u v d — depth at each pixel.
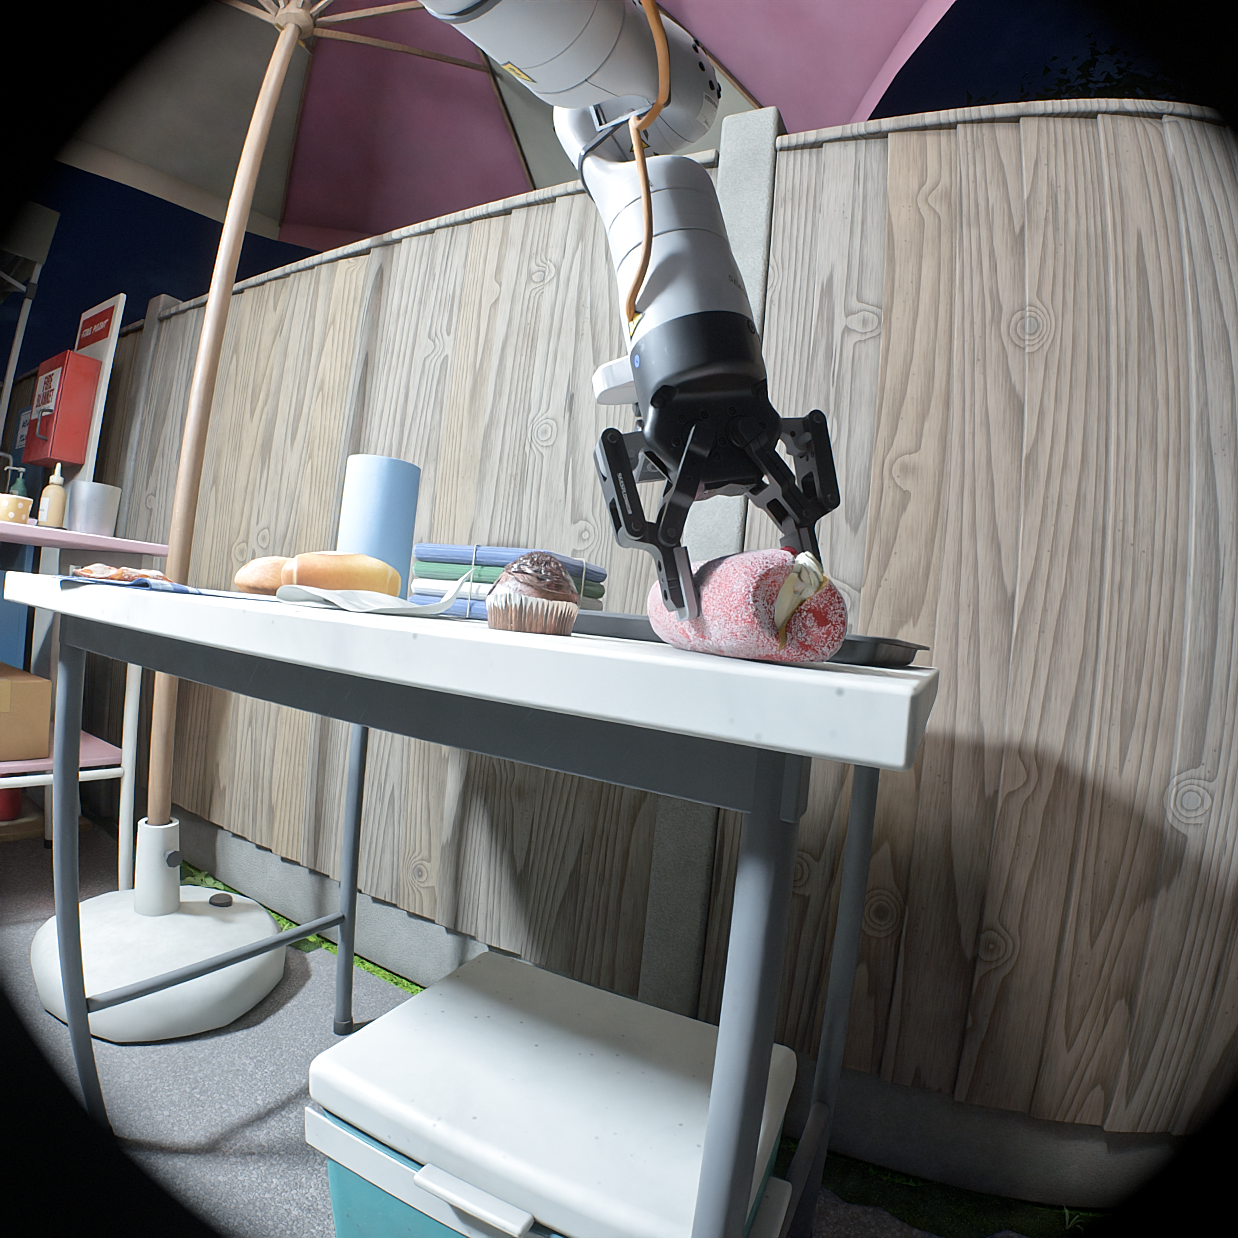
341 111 1.952
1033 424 0.807
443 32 1.728
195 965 0.794
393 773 1.242
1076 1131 0.734
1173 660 0.730
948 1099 0.809
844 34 1.385
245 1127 0.768
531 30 0.262
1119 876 0.735
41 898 1.220
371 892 1.247
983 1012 0.784
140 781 1.665
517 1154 0.444
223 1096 0.816
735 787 0.314
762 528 0.958
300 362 1.450
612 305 1.096
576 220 1.141
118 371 1.901
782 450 0.955
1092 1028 0.730
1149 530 0.746
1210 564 0.711
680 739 0.328
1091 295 0.788
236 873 1.476
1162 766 0.727
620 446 0.338
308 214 2.313
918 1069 0.814
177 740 1.583
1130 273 0.762
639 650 0.324
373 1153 0.481
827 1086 0.689
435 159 2.119
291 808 1.367
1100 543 0.774
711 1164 0.304
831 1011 0.695
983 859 0.808
